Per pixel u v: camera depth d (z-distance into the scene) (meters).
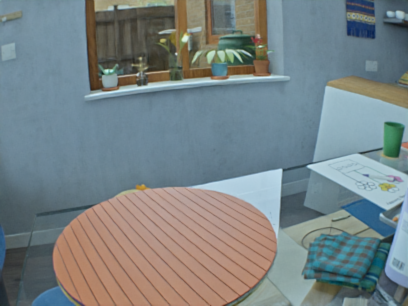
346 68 2.159
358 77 2.012
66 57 1.499
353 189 0.693
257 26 2.059
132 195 0.681
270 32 2.029
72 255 0.472
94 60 1.739
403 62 2.379
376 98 1.486
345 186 0.710
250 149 2.075
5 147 1.509
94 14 1.645
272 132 2.095
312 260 0.466
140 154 1.824
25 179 1.608
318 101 2.154
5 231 1.639
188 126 1.876
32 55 1.421
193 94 1.824
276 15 1.913
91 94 1.627
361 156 0.891
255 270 0.438
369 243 0.458
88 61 1.728
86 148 1.696
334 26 2.012
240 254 0.476
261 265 0.447
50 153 1.625
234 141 2.015
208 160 1.992
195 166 1.974
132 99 1.708
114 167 1.791
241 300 0.399
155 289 0.408
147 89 1.691
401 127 0.826
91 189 1.779
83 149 1.692
